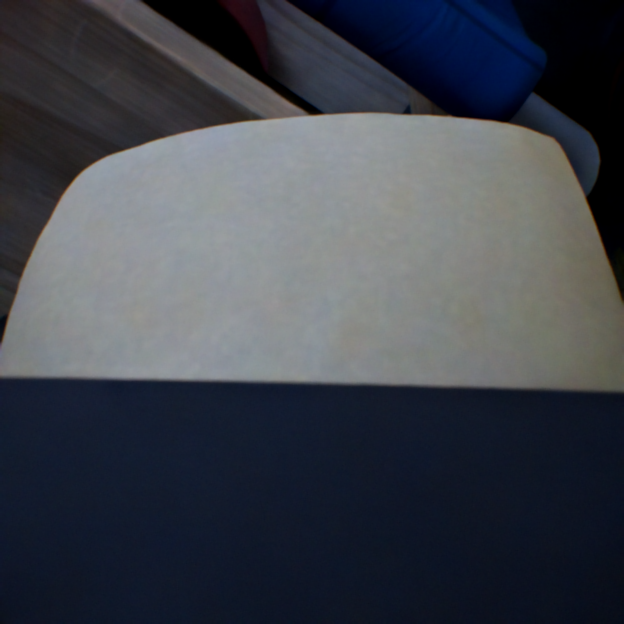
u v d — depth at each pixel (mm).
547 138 124
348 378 87
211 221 105
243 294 95
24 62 337
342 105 1009
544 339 91
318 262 97
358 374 88
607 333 93
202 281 98
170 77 336
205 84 336
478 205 104
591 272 98
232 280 97
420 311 92
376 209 103
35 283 108
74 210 118
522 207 104
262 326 92
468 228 100
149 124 348
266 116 343
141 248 104
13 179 368
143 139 352
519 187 108
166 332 94
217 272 98
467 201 104
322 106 1012
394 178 108
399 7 367
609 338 93
